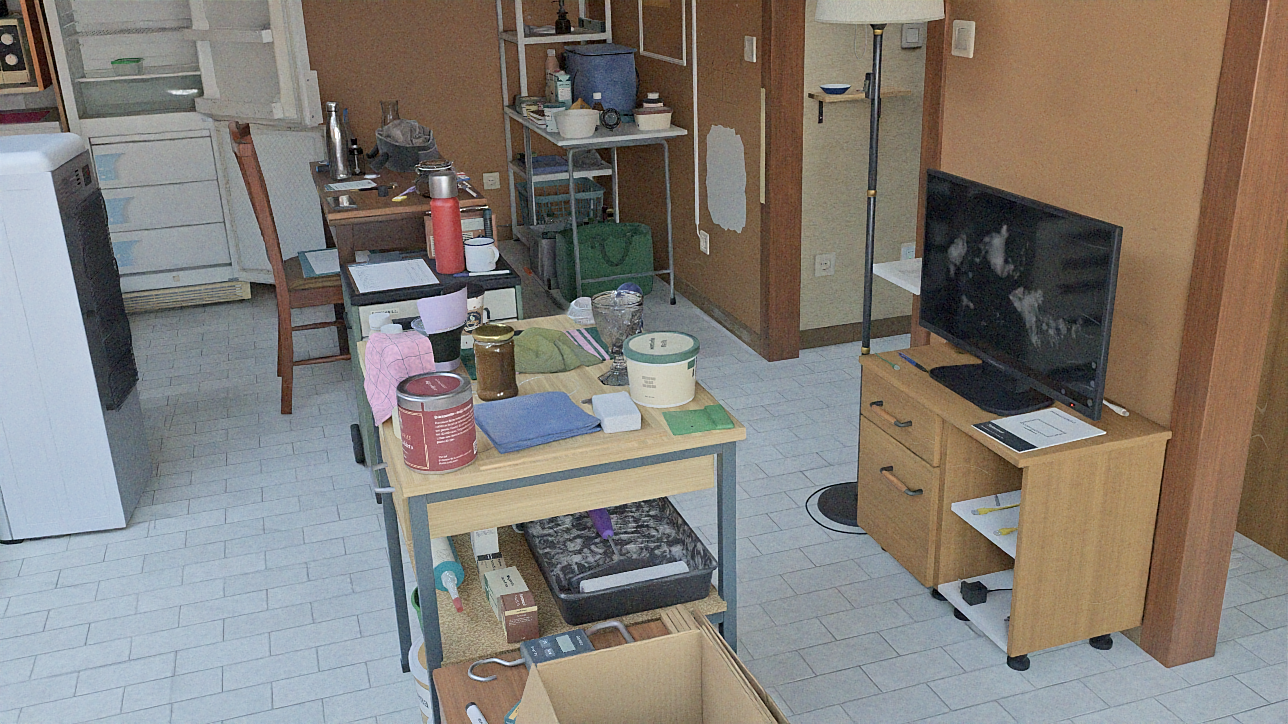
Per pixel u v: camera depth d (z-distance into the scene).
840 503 3.102
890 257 4.323
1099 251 2.138
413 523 1.698
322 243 4.777
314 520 3.161
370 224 3.430
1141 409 2.392
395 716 2.347
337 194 3.608
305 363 3.845
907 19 2.542
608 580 1.885
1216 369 2.183
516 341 2.119
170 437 3.735
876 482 2.779
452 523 1.757
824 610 2.659
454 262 3.168
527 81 5.827
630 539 2.060
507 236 6.043
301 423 3.808
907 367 2.672
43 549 3.059
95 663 2.560
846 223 4.216
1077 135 2.462
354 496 3.290
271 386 4.139
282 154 4.706
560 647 1.669
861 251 4.275
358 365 3.085
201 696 2.433
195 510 3.242
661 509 2.142
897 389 2.618
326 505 3.243
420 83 5.664
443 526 1.754
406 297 3.059
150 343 4.639
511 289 3.145
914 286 2.790
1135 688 2.356
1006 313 2.439
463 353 2.162
